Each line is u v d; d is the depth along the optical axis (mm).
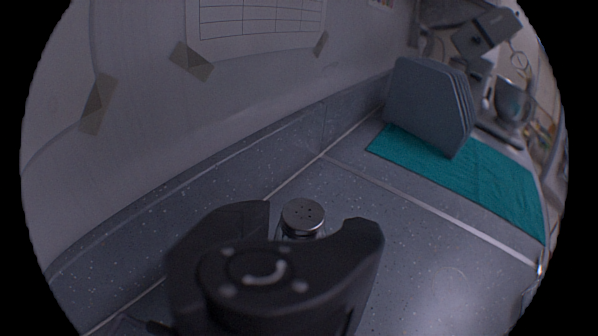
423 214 304
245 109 249
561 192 1236
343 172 375
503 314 145
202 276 63
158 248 188
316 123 349
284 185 343
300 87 317
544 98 3006
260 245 88
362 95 470
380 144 454
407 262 241
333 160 399
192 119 198
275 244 90
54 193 100
